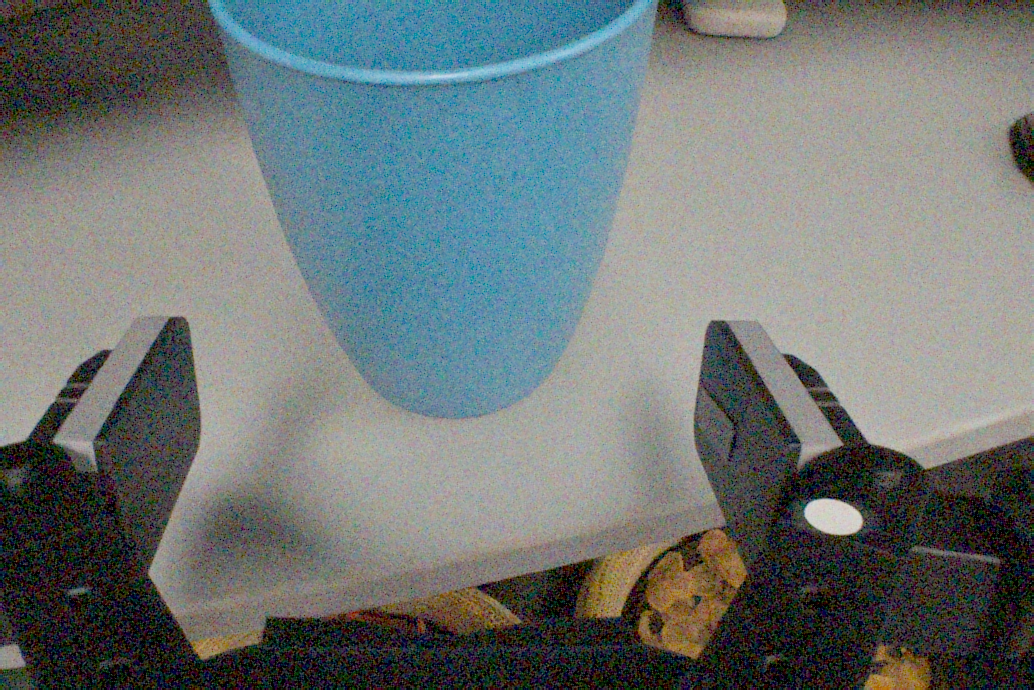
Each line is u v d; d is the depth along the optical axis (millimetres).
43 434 104
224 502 219
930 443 233
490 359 203
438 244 166
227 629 213
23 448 89
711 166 295
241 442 230
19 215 282
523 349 205
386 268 174
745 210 283
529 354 209
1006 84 332
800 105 317
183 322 127
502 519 218
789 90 322
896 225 280
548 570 993
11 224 280
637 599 913
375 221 163
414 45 221
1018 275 268
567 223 175
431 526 216
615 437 232
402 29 217
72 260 269
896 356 248
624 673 70
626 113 167
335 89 140
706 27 338
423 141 146
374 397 239
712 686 61
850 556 74
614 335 252
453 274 174
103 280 264
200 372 244
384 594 217
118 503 99
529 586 1016
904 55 340
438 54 224
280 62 140
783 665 63
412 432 233
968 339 252
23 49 345
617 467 227
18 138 308
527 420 235
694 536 809
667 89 321
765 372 117
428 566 212
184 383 128
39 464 89
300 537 214
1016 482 93
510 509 219
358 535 215
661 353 248
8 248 273
